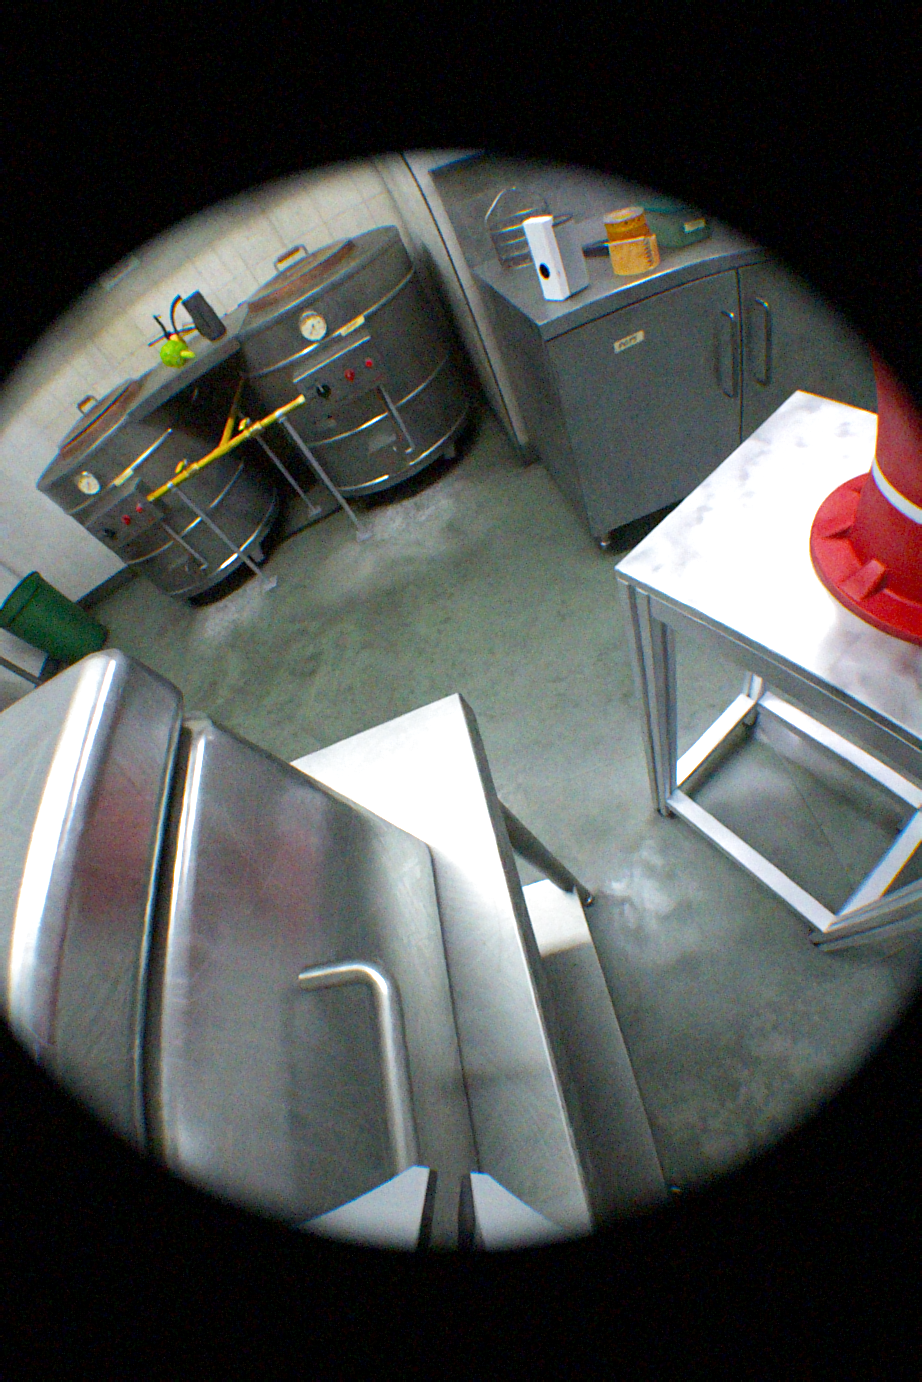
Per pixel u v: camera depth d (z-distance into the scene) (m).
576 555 1.593
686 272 0.867
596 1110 0.686
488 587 1.681
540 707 1.365
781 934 0.887
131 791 0.141
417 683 1.593
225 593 2.405
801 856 0.939
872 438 0.423
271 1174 0.126
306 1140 0.146
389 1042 0.154
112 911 0.121
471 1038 0.279
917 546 0.296
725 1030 0.846
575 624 1.457
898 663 0.323
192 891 0.150
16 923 0.103
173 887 0.148
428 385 1.800
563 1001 0.788
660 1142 0.788
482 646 1.560
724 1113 0.771
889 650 0.330
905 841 0.762
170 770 0.160
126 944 0.120
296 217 1.747
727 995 0.875
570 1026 0.764
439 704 0.414
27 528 2.574
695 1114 0.791
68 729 0.136
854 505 0.388
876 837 0.892
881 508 0.314
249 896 0.171
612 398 1.091
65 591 2.989
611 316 0.938
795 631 0.369
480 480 2.012
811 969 0.835
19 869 0.111
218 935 0.151
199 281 1.866
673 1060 0.855
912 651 0.322
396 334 1.619
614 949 1.001
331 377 1.582
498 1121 0.250
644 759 1.178
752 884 0.954
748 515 0.440
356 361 1.556
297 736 1.693
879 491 0.311
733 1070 0.805
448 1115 0.233
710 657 1.236
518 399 1.624
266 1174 0.124
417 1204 0.068
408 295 1.596
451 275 1.428
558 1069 0.256
